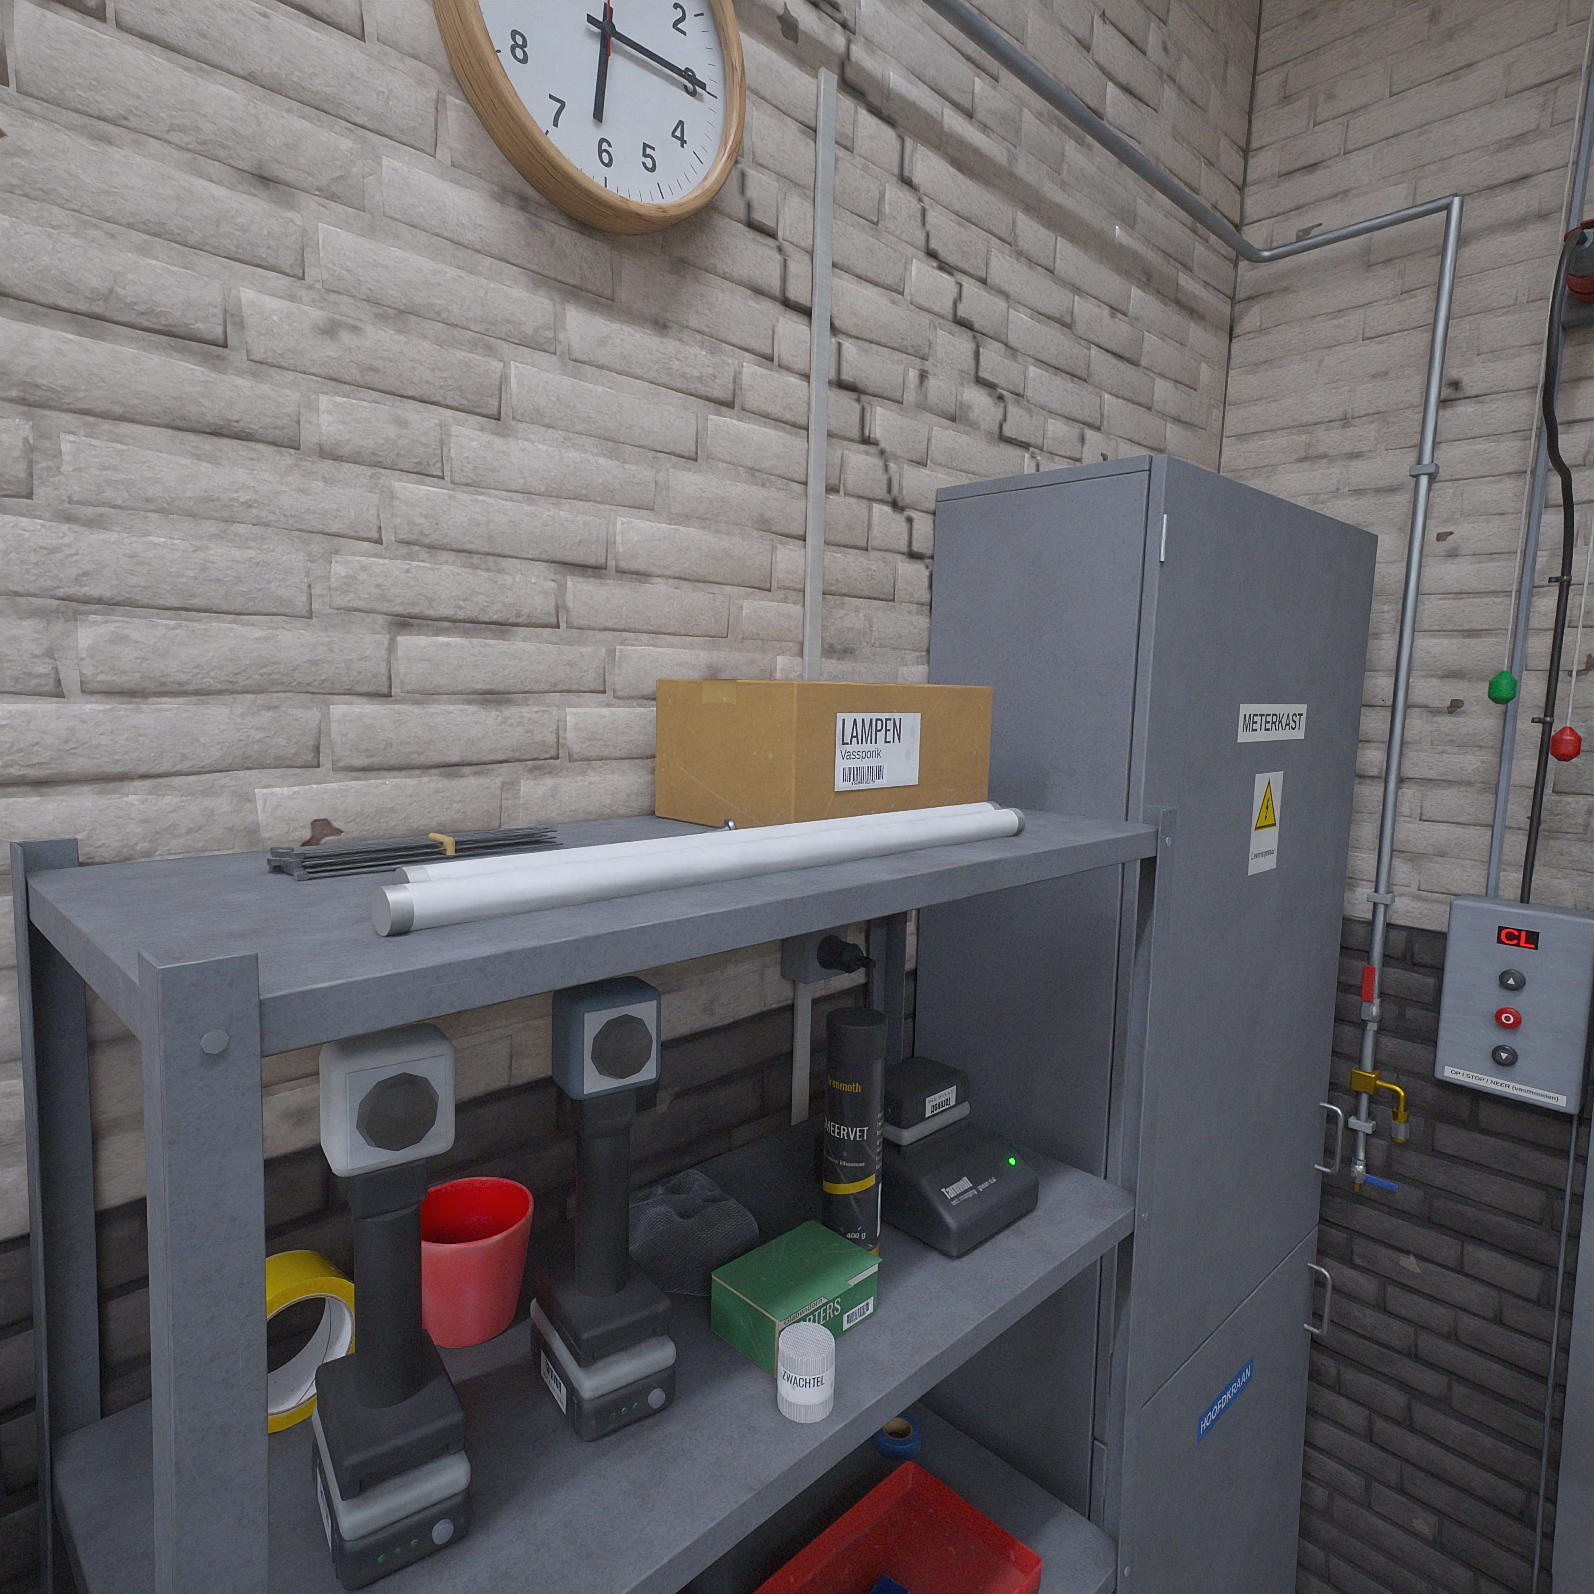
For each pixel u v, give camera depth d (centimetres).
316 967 45.8
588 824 93.1
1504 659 149.6
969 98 127.3
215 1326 41.5
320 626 78.8
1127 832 96.5
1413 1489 177.5
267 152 73.3
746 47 102.2
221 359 72.5
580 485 93.5
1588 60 149.6
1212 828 126.3
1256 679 131.3
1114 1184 108.5
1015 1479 119.2
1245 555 124.8
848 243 115.0
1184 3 162.4
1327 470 176.1
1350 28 170.5
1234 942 135.0
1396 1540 180.1
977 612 126.1
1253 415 184.2
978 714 102.8
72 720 68.1
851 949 113.9
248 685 75.4
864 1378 77.3
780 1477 68.2
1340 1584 187.4
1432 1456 174.9
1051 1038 122.3
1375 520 171.3
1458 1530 173.2
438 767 86.8
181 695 72.8
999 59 121.1
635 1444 70.3
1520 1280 164.0
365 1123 57.8
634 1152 105.9
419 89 80.1
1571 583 153.4
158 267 69.3
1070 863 88.0
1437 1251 171.8
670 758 96.7
